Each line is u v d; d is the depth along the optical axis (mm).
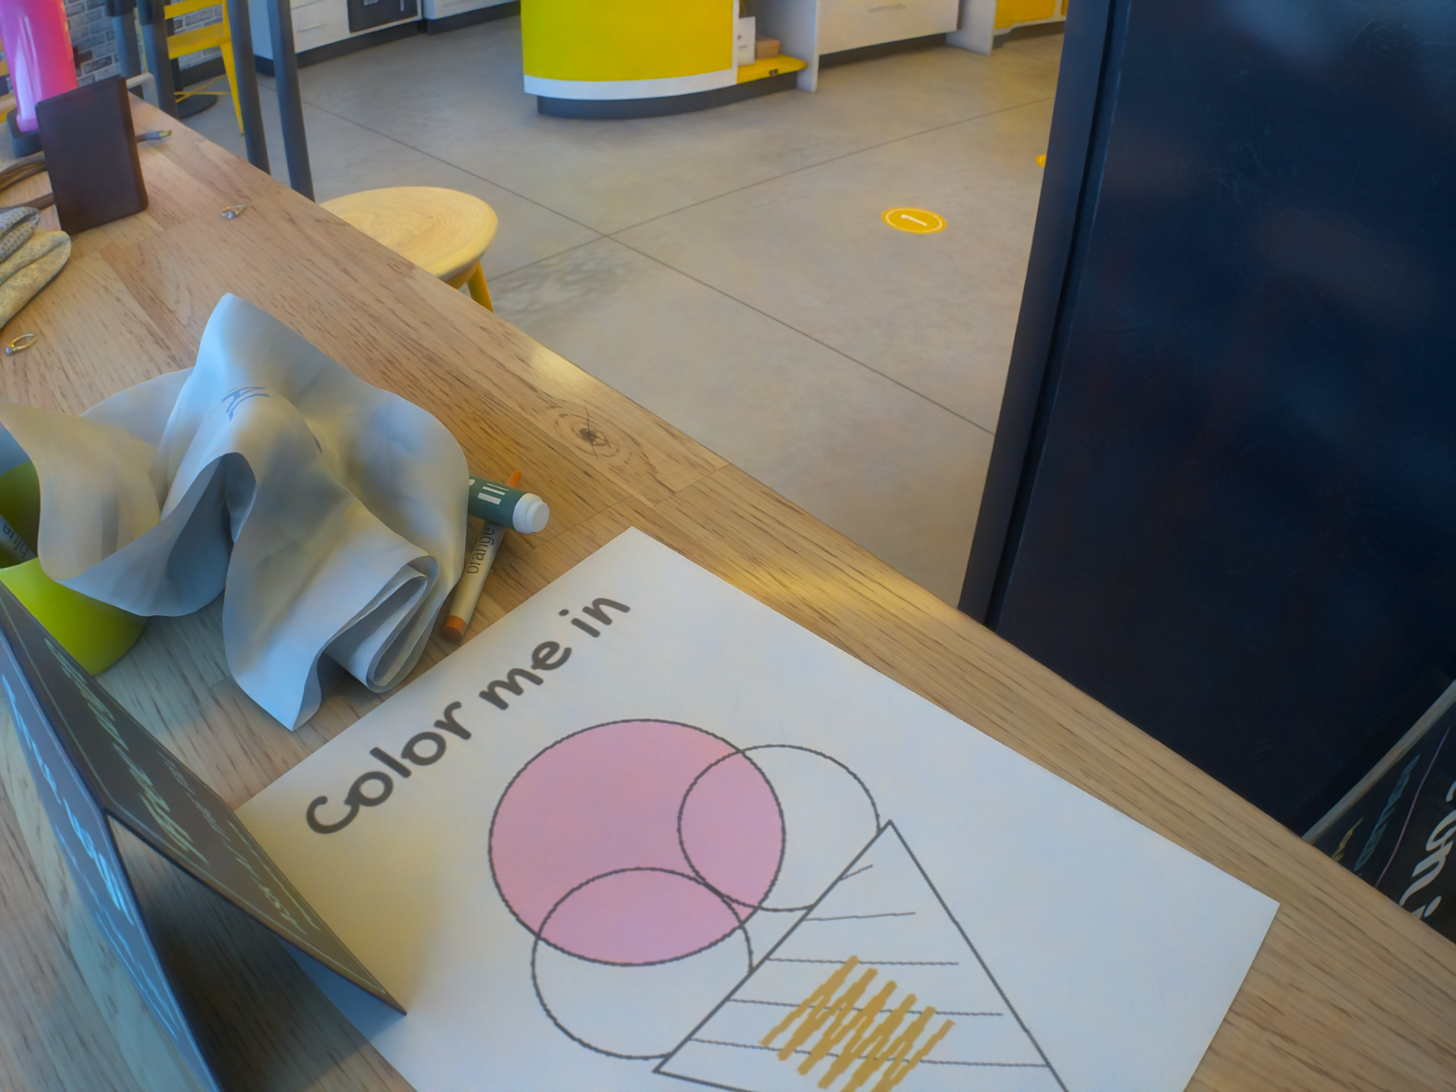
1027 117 3964
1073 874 293
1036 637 1338
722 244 2877
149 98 919
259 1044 241
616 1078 244
